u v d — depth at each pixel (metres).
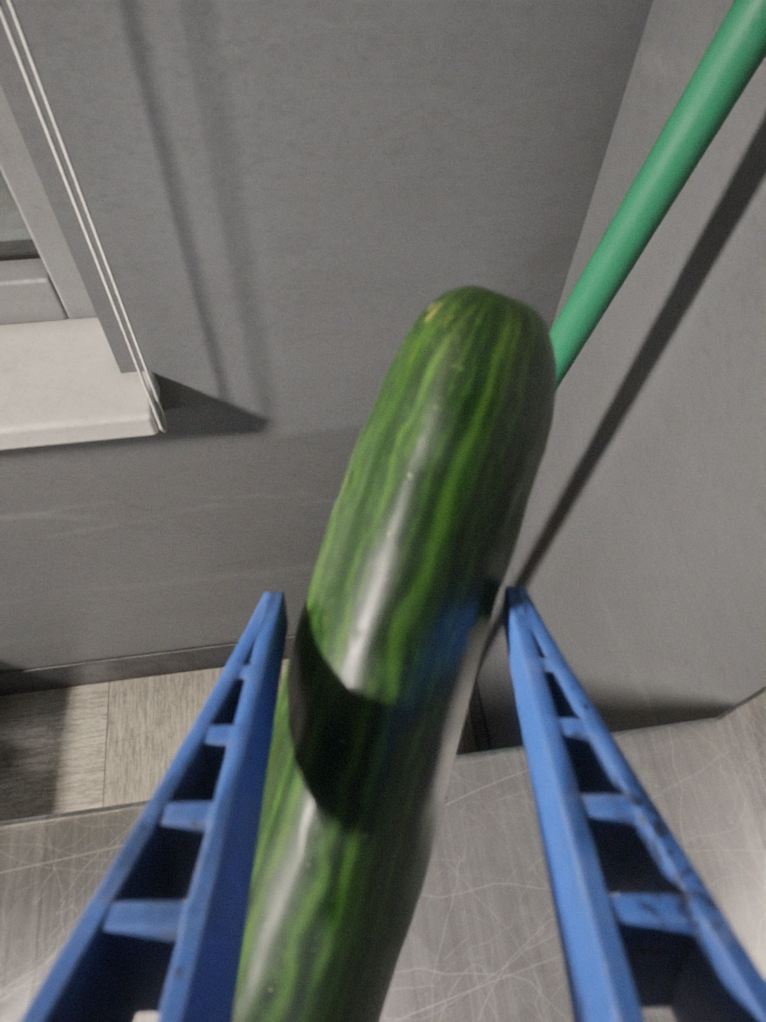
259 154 0.493
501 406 0.127
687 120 0.311
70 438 0.636
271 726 0.128
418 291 0.619
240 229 0.541
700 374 0.438
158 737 1.243
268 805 0.136
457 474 0.126
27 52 0.391
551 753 0.106
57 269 0.632
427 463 0.126
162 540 0.910
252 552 0.970
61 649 1.152
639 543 0.546
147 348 0.630
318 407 0.732
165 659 1.239
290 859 0.128
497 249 0.592
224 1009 0.091
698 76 0.301
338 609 0.132
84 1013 0.083
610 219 0.535
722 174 0.395
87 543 0.890
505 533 0.138
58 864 0.346
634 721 0.591
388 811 0.128
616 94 0.493
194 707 1.271
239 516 0.888
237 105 0.463
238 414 0.723
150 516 0.859
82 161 0.480
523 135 0.509
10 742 1.232
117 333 0.610
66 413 0.626
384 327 0.649
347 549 0.134
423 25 0.438
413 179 0.526
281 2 0.417
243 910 0.103
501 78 0.473
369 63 0.453
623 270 0.375
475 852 0.354
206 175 0.501
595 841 0.099
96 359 0.659
